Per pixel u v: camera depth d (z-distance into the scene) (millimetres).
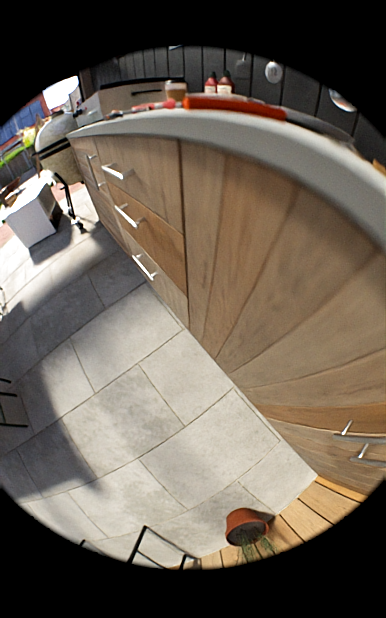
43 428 680
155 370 869
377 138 140
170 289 712
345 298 141
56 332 966
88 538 315
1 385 765
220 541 379
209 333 624
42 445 625
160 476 614
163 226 413
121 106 380
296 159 97
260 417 740
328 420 261
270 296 251
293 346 265
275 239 184
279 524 356
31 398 758
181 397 806
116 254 1239
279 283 220
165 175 269
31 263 1288
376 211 67
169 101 219
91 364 880
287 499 486
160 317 1001
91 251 1275
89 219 1502
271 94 289
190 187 243
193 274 441
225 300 382
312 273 165
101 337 952
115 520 445
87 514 436
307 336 223
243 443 685
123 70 459
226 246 270
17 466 495
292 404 376
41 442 633
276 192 143
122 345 930
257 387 531
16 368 838
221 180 188
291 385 335
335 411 230
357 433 185
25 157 2964
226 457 657
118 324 987
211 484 589
